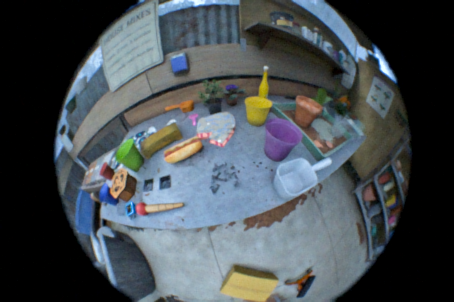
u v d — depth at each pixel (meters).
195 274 0.477
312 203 0.924
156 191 0.264
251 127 0.449
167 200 0.249
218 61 0.476
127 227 0.643
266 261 0.588
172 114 0.582
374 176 0.401
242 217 0.227
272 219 0.884
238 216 0.229
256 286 0.315
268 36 0.297
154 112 0.574
